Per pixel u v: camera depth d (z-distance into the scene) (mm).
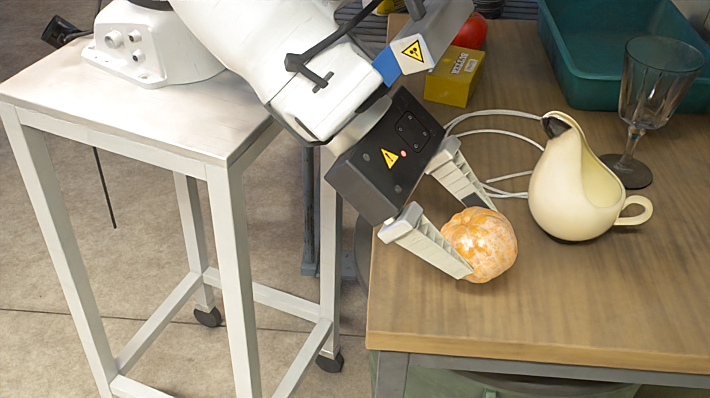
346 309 1848
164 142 883
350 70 483
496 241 572
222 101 959
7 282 1878
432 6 474
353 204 551
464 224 596
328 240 1391
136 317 1801
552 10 1116
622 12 1116
